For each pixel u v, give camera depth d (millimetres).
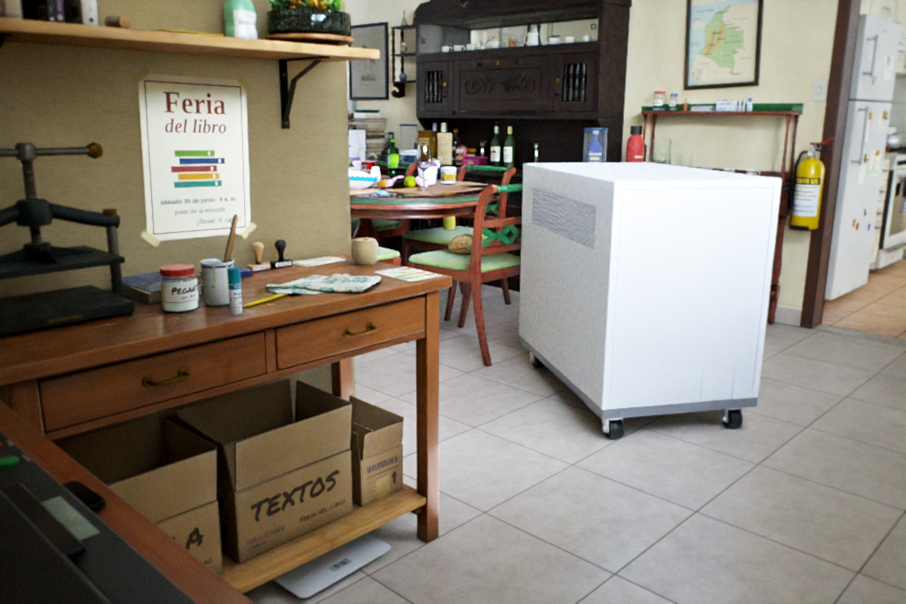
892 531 2163
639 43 4663
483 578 1931
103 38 1474
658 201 2552
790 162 4118
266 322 1563
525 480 2452
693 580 1928
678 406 2753
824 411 3044
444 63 5384
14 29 1359
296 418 2079
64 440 1774
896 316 4511
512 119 5407
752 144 4289
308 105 2100
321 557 1975
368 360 3640
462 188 4042
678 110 4527
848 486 2425
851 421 2946
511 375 3443
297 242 2150
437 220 5475
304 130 2104
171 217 1868
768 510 2274
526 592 1875
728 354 2751
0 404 1069
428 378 1972
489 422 2913
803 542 2103
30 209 1453
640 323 2643
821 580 1932
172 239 1882
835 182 4109
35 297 1572
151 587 441
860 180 4732
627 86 4767
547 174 3120
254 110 1984
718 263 2656
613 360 2653
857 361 3672
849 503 2318
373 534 2130
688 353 2713
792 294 4272
